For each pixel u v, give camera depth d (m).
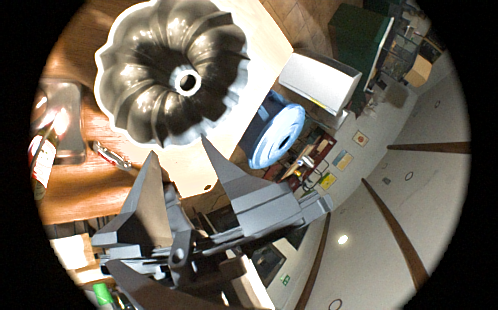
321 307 1.078
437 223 0.527
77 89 0.094
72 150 0.134
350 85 0.958
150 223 0.070
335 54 2.026
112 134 0.200
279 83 1.628
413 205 1.151
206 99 0.307
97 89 0.089
